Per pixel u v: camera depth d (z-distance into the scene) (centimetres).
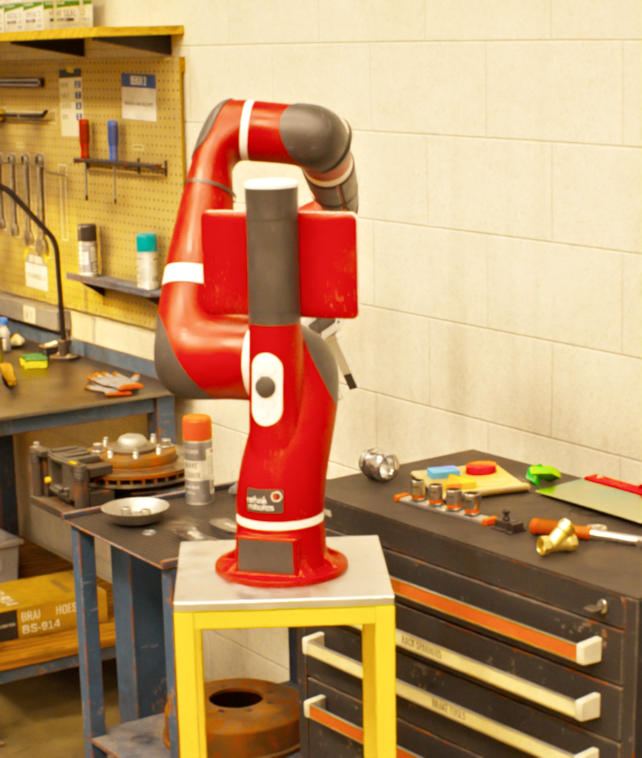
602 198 332.8
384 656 258.2
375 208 394.6
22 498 582.3
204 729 290.5
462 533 297.3
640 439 332.8
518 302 357.6
